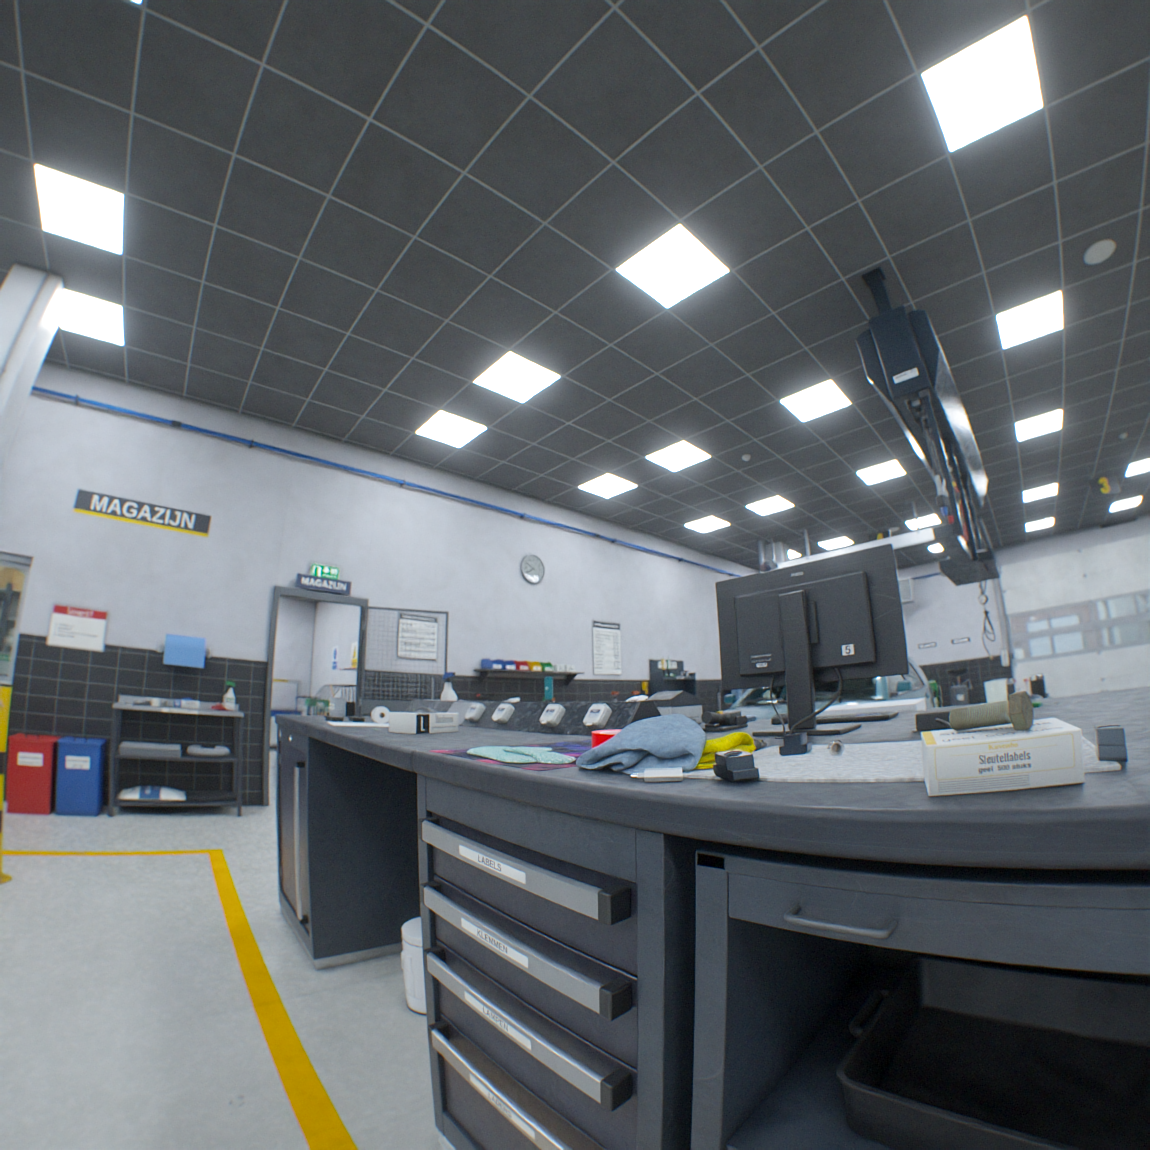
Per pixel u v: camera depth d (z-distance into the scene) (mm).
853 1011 647
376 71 1802
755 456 6039
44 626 3119
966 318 3378
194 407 4332
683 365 4318
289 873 1913
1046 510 7622
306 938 1627
